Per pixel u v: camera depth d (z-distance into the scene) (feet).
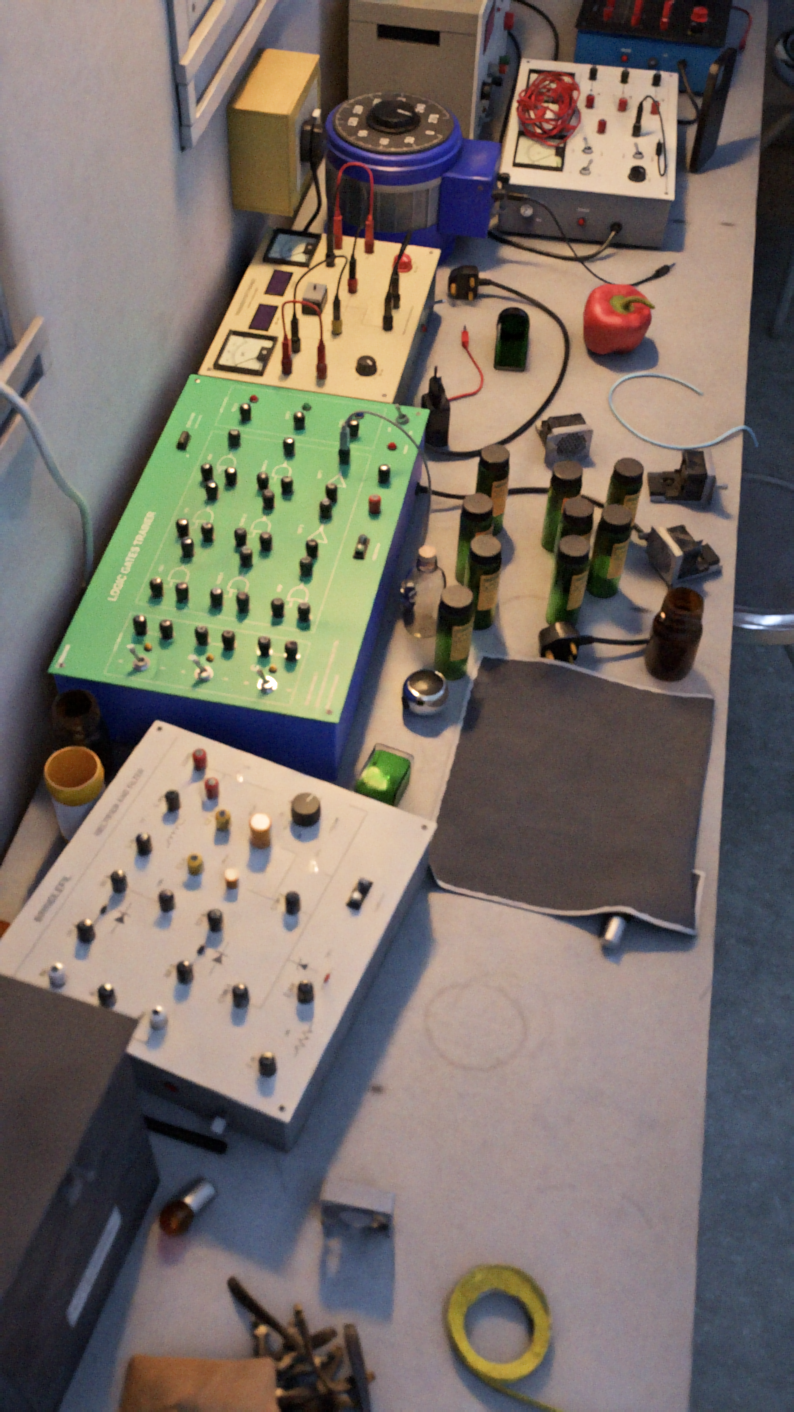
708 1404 5.184
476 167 5.474
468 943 3.695
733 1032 6.164
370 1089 3.423
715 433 5.100
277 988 3.325
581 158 5.846
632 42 6.631
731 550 4.701
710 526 4.775
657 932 3.733
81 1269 2.832
